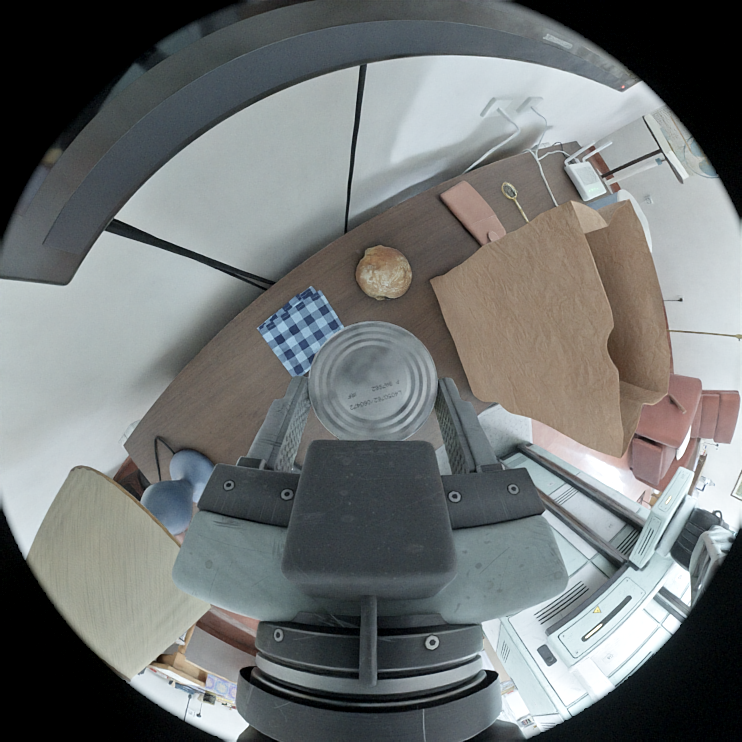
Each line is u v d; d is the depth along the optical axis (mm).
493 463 92
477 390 481
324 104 183
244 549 50
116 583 96
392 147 362
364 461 55
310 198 396
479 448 101
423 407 144
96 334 222
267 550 51
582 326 179
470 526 60
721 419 622
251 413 462
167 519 283
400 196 659
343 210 538
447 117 315
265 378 457
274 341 446
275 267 596
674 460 1071
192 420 444
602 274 239
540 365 272
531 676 175
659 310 169
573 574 362
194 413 443
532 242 191
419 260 467
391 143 346
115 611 72
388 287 416
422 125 320
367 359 151
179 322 441
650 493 1836
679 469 242
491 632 424
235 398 453
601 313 155
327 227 579
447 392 139
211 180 199
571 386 226
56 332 137
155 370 514
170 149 54
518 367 322
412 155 431
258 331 443
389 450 58
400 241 456
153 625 101
